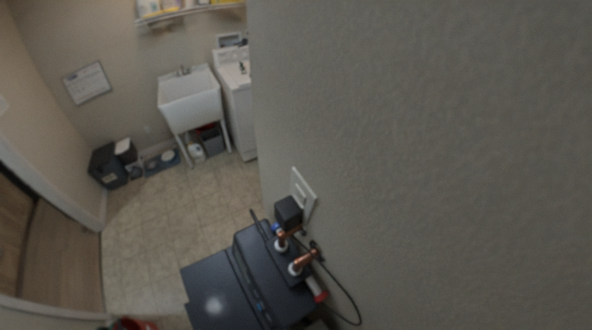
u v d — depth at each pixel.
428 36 0.076
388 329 0.214
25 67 0.567
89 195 1.276
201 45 1.616
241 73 1.508
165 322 0.963
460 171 0.087
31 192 1.170
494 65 0.053
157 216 1.533
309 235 0.378
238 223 1.590
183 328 0.964
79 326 0.541
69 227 1.237
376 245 0.186
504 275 0.066
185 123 1.531
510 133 0.056
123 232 1.364
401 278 0.162
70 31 0.768
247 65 1.657
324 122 0.195
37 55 0.650
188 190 1.764
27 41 0.520
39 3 0.440
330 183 0.230
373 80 0.122
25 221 0.978
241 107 1.524
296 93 0.222
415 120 0.105
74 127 1.250
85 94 1.165
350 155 0.178
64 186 0.954
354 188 0.190
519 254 0.058
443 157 0.095
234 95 1.407
